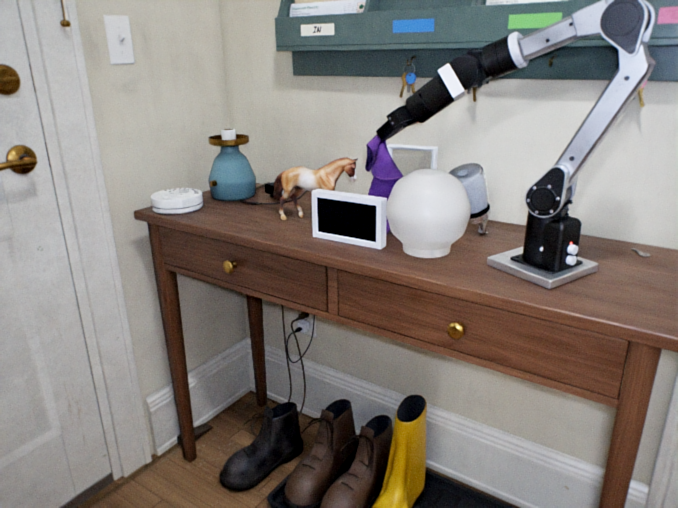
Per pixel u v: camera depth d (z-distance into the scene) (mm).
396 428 1383
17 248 1234
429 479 1561
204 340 1788
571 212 1191
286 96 1538
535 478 1426
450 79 936
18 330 1278
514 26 1071
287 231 1207
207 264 1313
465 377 1477
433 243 1008
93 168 1333
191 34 1518
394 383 1628
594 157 1131
